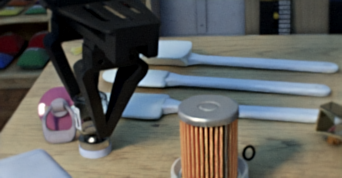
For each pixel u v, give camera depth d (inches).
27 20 99.75
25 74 103.62
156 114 21.55
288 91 23.00
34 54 104.62
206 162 15.98
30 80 105.22
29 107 23.29
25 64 104.59
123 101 18.03
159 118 21.79
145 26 15.43
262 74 25.27
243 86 23.46
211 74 25.56
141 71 17.55
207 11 113.61
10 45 110.90
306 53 27.46
